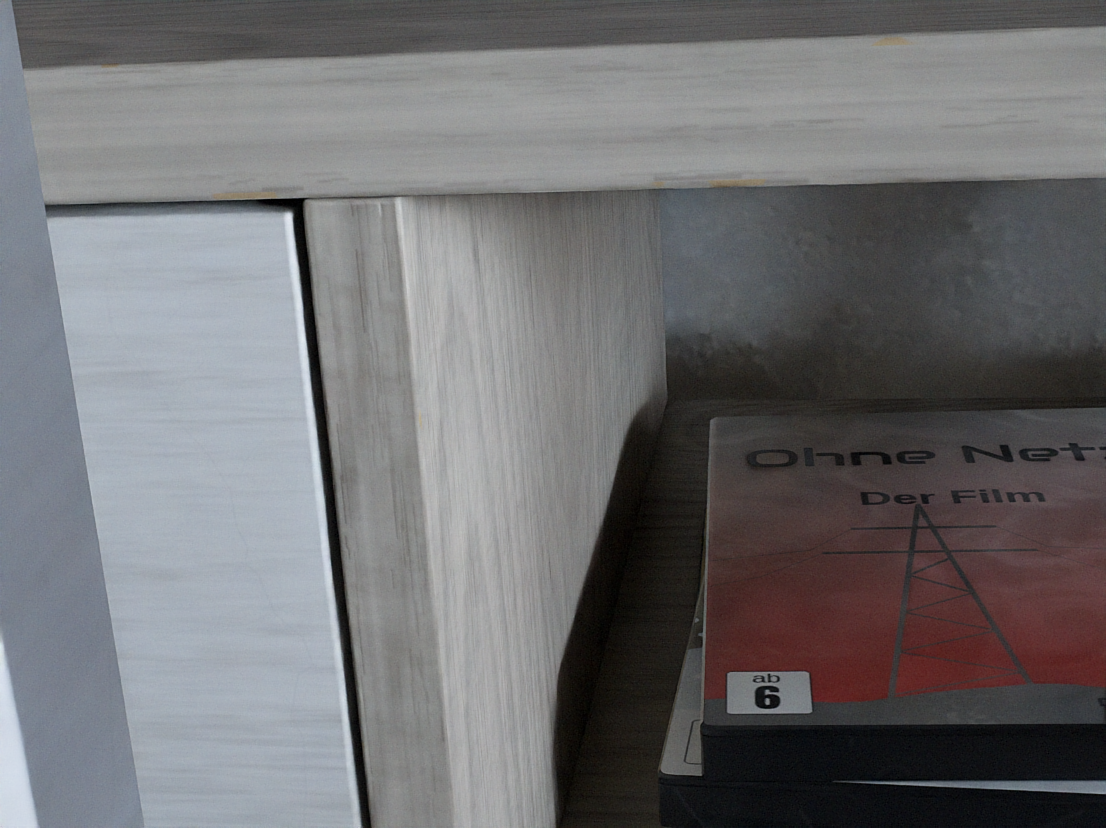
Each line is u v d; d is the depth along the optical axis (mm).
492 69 268
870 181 266
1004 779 386
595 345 500
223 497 301
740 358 760
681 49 263
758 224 739
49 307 90
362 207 279
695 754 404
